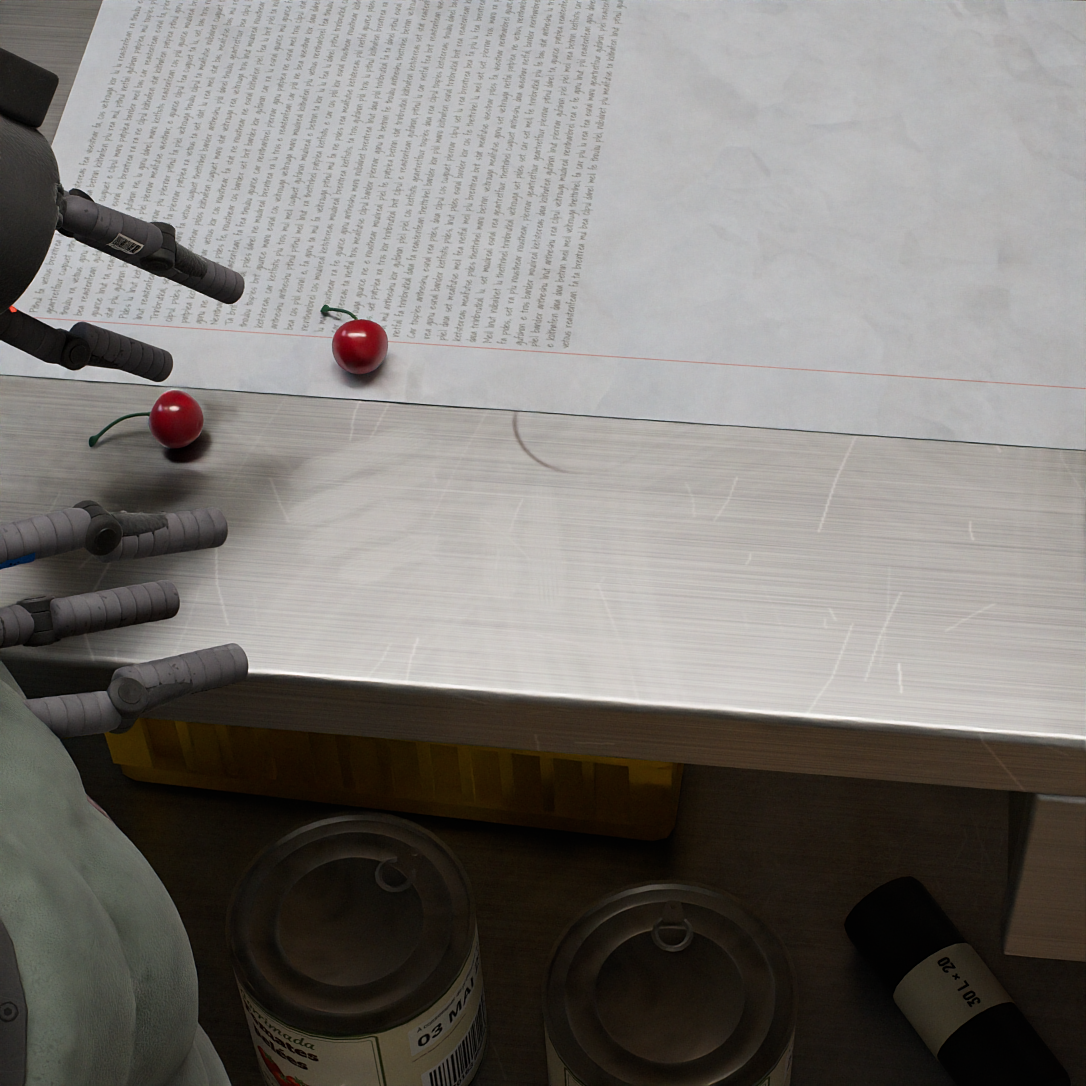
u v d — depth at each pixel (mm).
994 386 1101
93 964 739
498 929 1701
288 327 1137
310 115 1225
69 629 870
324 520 1068
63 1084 714
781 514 1061
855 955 1680
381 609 1037
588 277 1151
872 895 1648
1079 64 1230
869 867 1721
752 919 1527
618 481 1076
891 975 1627
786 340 1122
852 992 1663
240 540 1062
